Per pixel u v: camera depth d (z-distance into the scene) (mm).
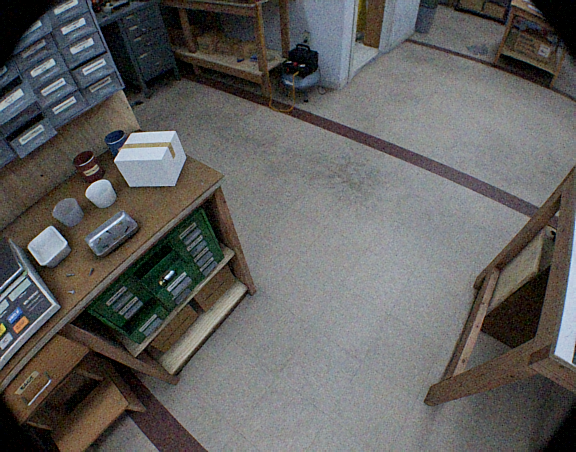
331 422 1268
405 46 3631
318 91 2880
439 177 2152
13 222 859
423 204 2002
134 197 890
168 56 2996
